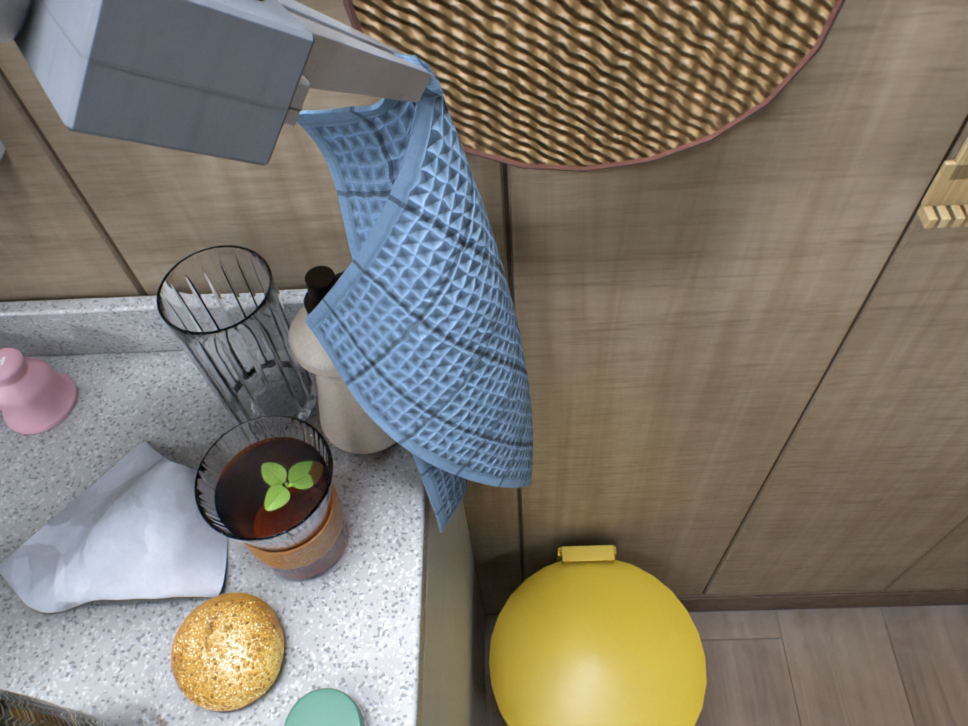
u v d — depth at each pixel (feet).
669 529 3.477
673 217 1.864
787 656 4.301
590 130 1.496
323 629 1.741
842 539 3.600
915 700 4.143
